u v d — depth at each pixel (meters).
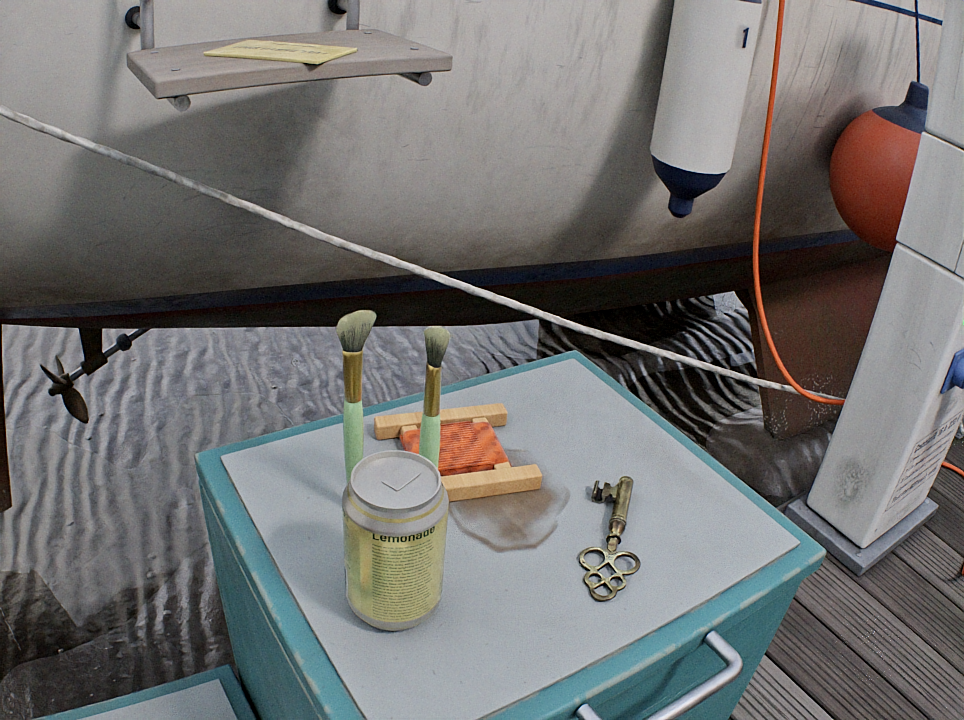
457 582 0.560
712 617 0.546
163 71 0.739
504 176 1.395
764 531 0.622
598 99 1.315
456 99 1.218
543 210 1.518
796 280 3.083
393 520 0.457
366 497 0.467
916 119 1.457
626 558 0.590
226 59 0.792
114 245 1.244
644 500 0.650
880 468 1.332
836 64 1.479
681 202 1.351
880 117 1.495
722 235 1.863
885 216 1.501
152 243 1.270
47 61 0.912
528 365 0.826
